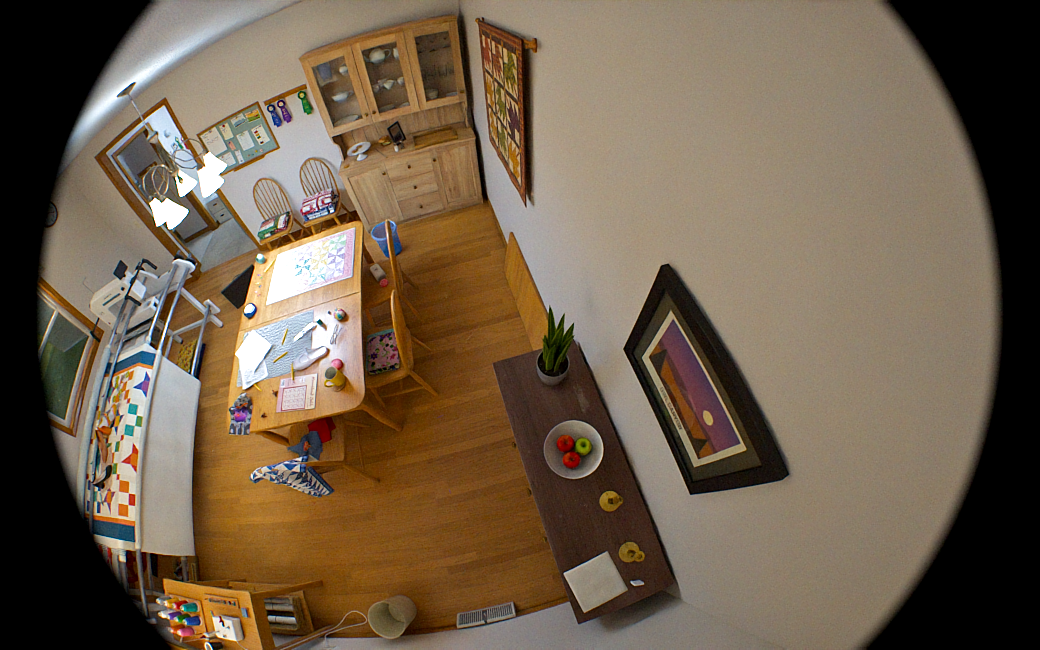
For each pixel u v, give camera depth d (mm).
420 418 2201
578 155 1018
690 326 647
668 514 995
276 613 1177
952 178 117
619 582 991
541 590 1548
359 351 1657
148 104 1373
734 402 544
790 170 338
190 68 1416
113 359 1330
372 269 2327
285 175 2742
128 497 873
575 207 1188
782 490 456
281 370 1590
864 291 271
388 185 2893
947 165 118
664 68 495
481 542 1732
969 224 111
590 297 1305
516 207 2193
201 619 700
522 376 1520
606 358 1303
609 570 1024
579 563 1051
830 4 156
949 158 113
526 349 2488
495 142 2042
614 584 989
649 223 753
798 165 321
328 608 1396
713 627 637
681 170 575
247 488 1817
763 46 283
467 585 1571
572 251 1363
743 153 411
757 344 498
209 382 2320
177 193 3017
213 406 2185
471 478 1967
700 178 531
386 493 1897
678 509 913
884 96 160
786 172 346
